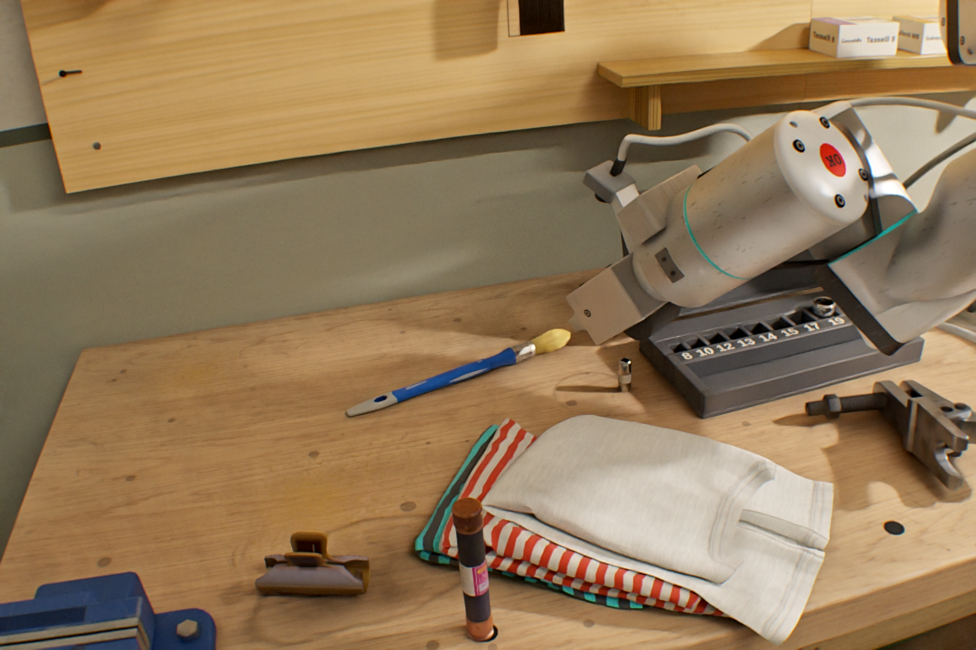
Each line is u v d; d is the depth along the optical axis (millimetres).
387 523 717
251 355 990
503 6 932
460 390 901
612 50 988
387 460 797
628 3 965
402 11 907
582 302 805
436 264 1101
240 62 888
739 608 587
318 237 1043
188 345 1020
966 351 915
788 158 588
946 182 615
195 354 999
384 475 777
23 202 925
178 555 686
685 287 713
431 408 873
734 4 996
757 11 1007
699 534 658
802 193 586
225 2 855
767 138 610
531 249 1125
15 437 1060
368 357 973
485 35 943
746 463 721
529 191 1085
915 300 658
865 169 636
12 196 918
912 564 634
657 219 702
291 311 1080
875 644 757
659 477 709
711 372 889
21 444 1067
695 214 671
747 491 705
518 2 898
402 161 1025
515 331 1011
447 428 840
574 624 608
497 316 1048
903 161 1209
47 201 932
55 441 843
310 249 1048
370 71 930
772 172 599
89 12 821
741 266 668
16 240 943
